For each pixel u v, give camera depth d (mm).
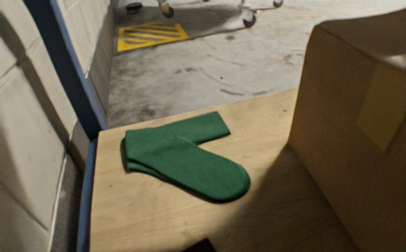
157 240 321
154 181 399
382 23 280
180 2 2383
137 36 1663
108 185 400
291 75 1061
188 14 1992
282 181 377
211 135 463
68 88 445
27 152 342
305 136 372
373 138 231
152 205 364
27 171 330
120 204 370
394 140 205
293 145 418
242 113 522
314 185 365
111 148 471
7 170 285
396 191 212
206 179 382
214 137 461
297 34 1445
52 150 430
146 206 363
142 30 1756
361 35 251
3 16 357
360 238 273
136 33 1718
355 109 252
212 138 461
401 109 192
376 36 248
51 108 463
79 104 471
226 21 1751
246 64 1182
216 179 381
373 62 212
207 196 360
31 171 341
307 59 326
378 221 240
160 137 462
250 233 317
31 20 436
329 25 280
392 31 255
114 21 1895
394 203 217
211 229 326
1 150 283
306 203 343
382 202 231
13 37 364
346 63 251
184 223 337
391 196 219
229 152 435
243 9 1506
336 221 315
